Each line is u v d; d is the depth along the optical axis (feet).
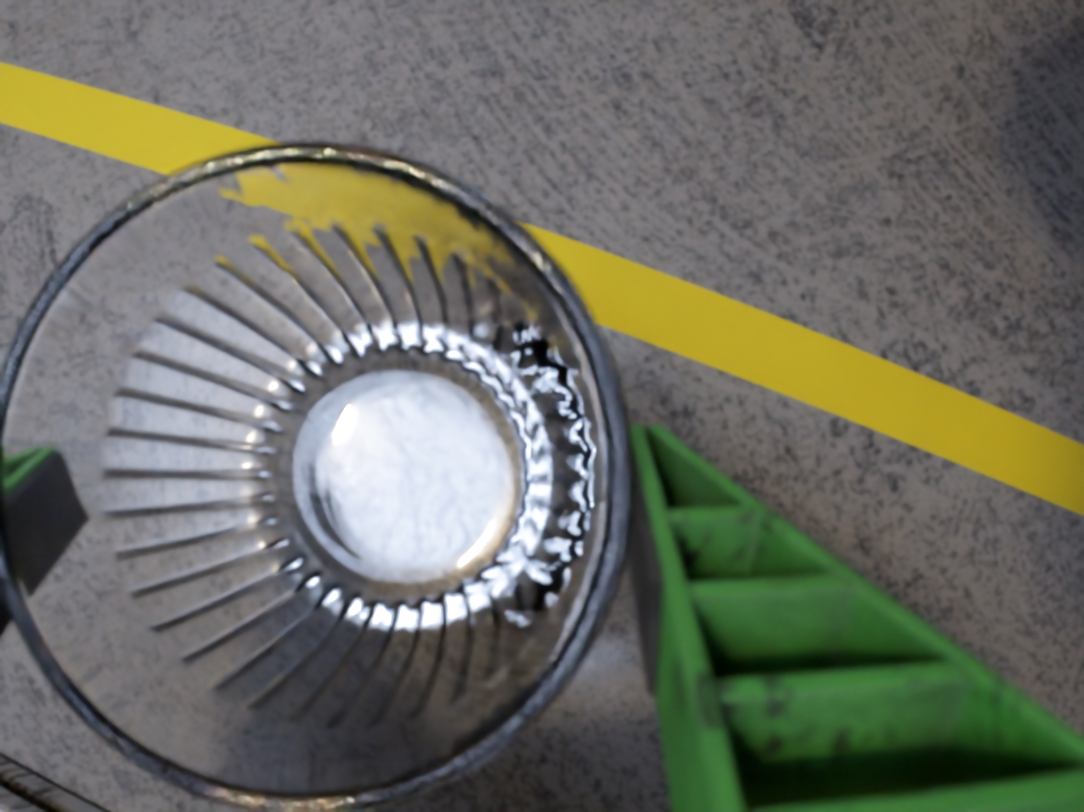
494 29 0.623
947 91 0.607
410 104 0.621
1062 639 0.577
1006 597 0.581
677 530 0.283
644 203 0.609
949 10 0.611
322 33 0.628
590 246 0.608
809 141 0.608
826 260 0.602
